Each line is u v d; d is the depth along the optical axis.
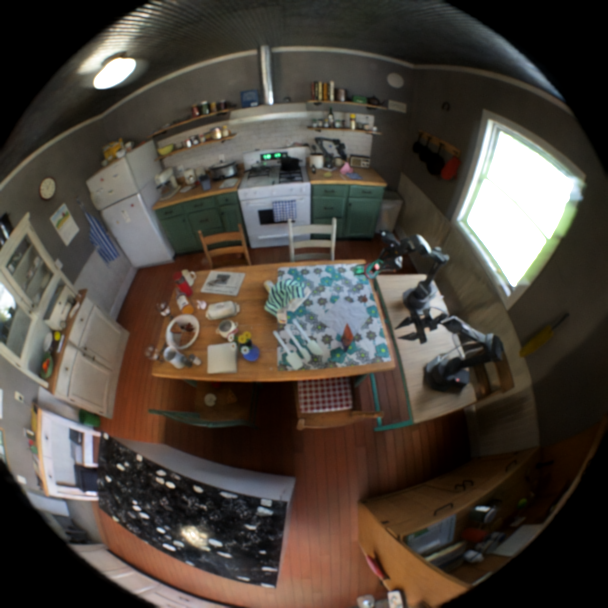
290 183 2.025
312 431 1.514
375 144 2.110
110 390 1.555
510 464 0.501
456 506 0.472
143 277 2.612
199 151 2.063
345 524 0.992
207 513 0.532
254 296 1.348
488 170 1.015
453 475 0.947
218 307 1.233
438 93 1.021
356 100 1.507
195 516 0.511
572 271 0.393
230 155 2.189
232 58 1.085
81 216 1.434
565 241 0.416
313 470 1.318
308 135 2.050
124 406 1.554
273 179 2.107
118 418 1.464
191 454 1.366
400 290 1.352
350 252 2.658
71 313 1.189
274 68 1.281
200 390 1.297
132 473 0.584
